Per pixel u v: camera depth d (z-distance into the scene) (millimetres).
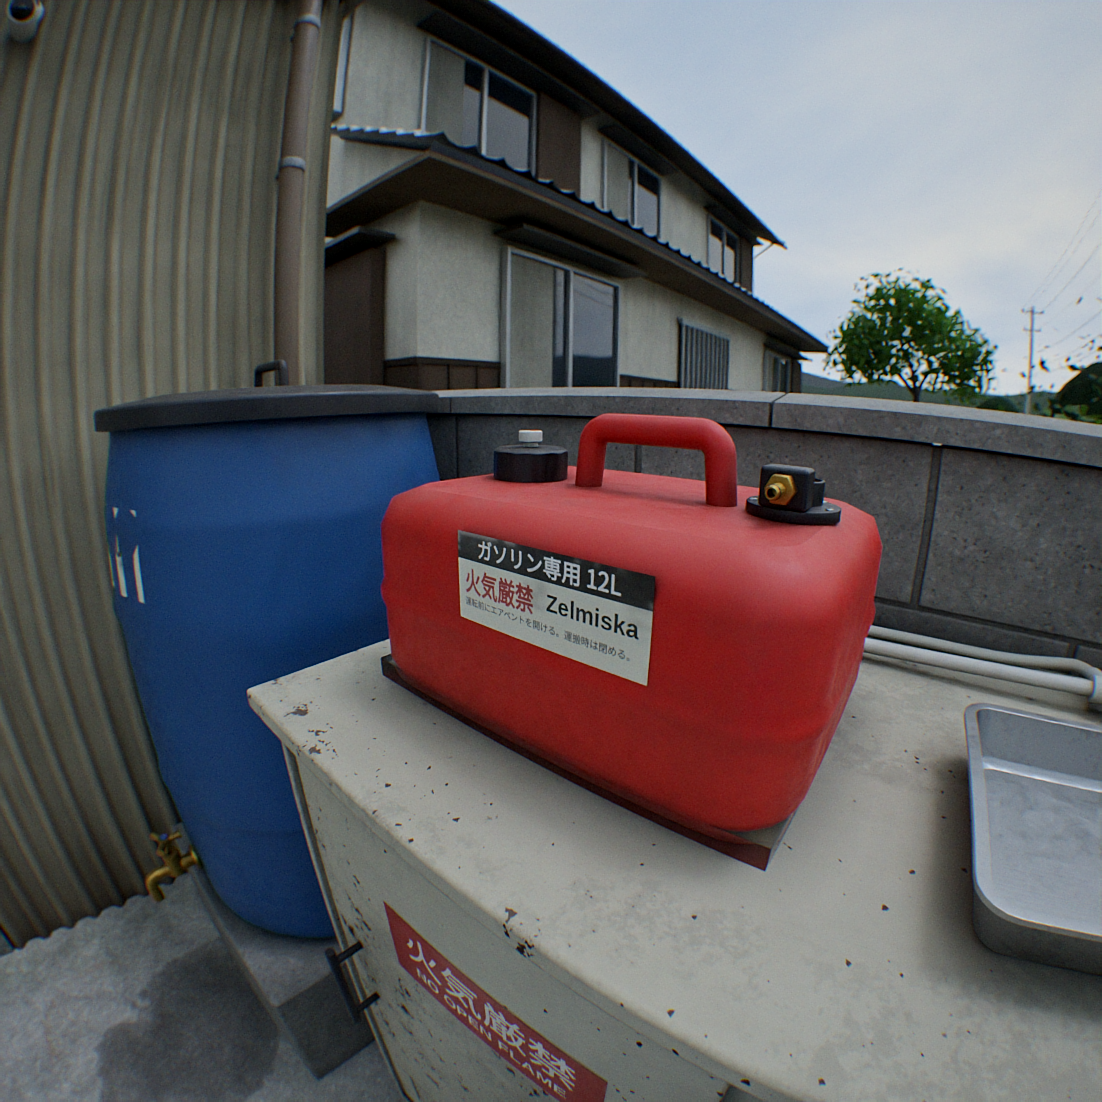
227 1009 794
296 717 401
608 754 309
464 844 285
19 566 796
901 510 553
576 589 301
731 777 259
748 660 243
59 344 795
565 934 227
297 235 1052
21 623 806
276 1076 680
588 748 318
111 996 728
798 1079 144
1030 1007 143
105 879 938
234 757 632
